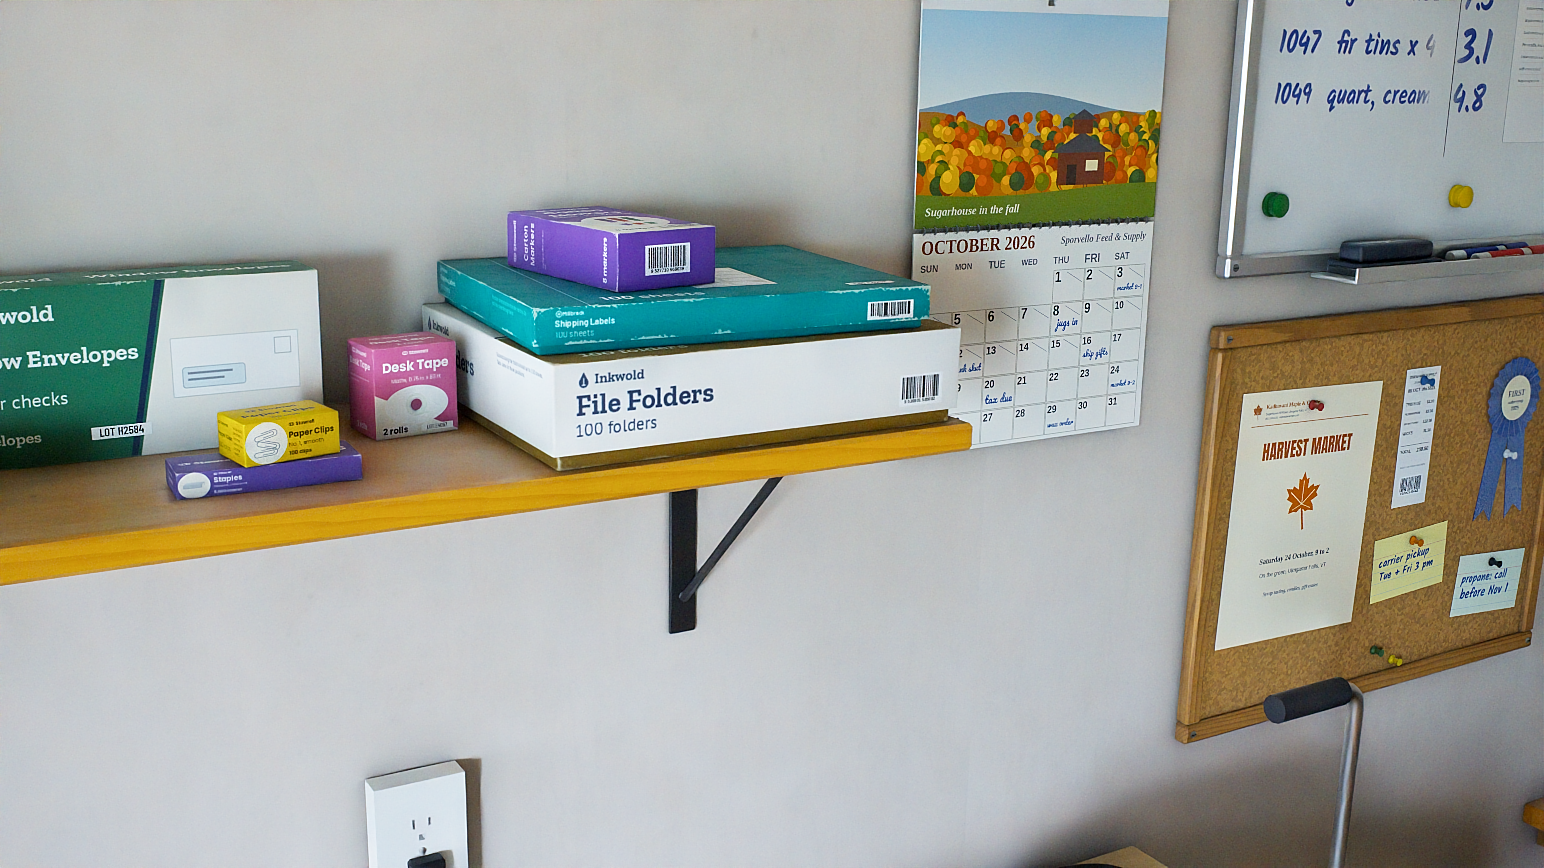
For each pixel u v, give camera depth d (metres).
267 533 0.893
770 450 1.056
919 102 1.355
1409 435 1.786
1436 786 1.989
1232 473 1.651
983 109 1.391
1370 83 1.630
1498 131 1.752
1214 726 1.714
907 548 1.467
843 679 1.463
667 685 1.365
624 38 1.216
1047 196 1.448
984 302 1.437
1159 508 1.625
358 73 1.119
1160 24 1.473
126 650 1.125
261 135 1.095
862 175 1.353
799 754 1.456
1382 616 1.835
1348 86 1.614
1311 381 1.683
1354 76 1.616
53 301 0.960
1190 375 1.605
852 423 1.097
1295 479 1.703
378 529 0.926
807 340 1.062
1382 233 1.690
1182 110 1.522
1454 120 1.710
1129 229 1.507
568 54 1.195
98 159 1.045
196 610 1.144
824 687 1.453
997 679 1.561
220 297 1.010
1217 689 1.714
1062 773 1.637
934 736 1.535
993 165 1.409
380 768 1.245
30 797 1.112
